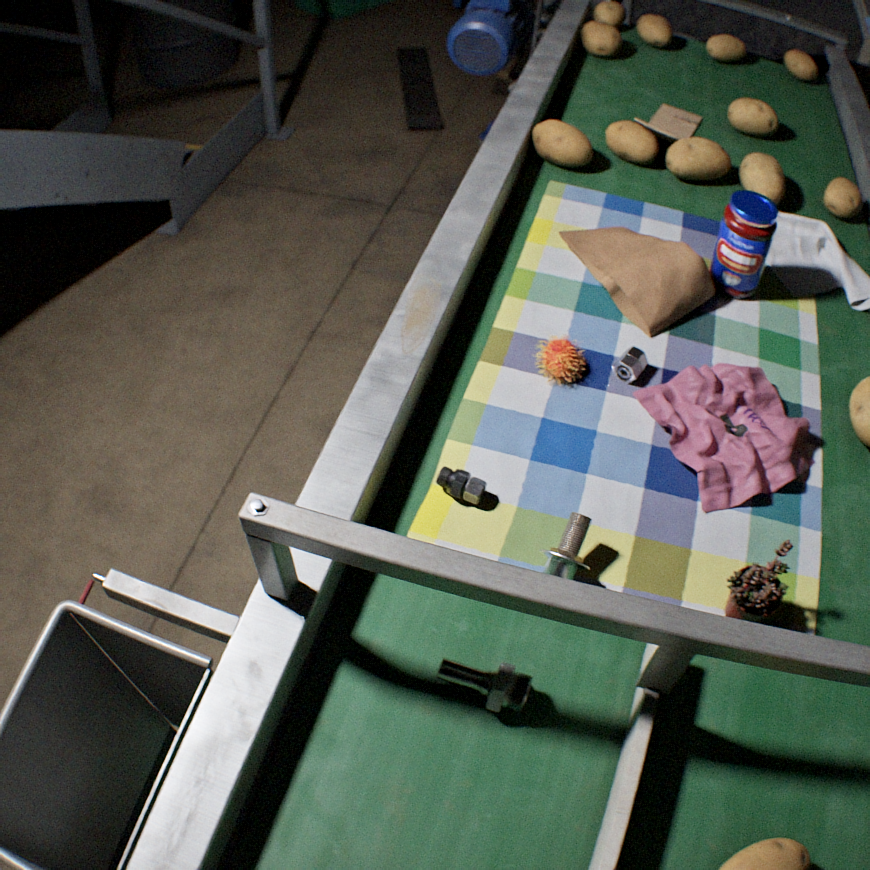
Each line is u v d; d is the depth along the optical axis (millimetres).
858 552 776
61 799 686
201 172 2488
